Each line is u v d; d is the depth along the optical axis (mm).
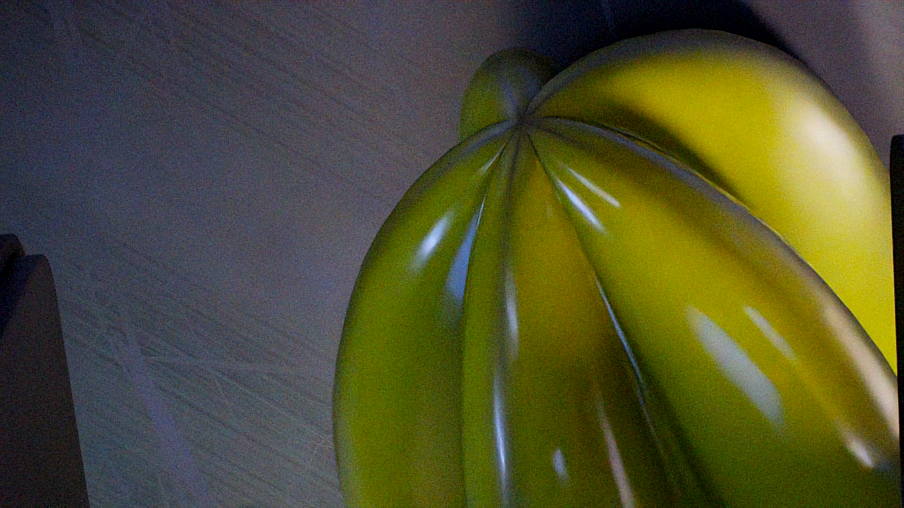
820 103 222
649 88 207
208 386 308
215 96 267
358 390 219
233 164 275
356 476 226
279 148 270
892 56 229
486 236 202
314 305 288
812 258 221
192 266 291
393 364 214
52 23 268
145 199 285
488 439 199
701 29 218
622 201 198
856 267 227
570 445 198
